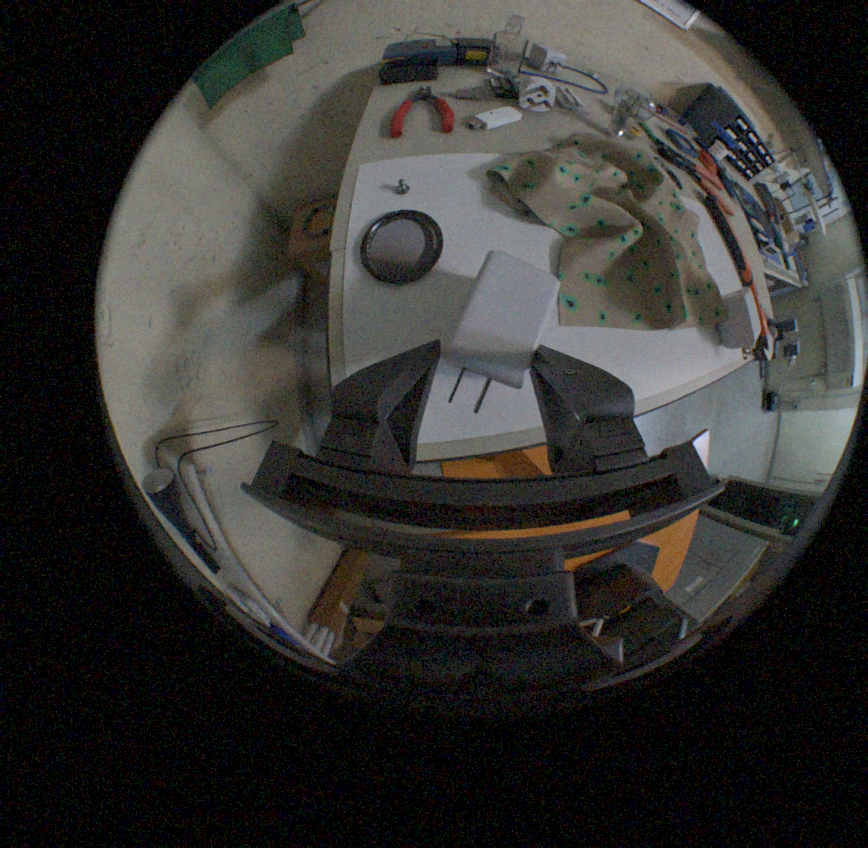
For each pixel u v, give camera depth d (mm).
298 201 671
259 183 486
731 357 215
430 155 193
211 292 389
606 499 56
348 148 525
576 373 88
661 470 53
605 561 194
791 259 428
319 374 952
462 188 191
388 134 194
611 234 193
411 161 190
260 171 440
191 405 274
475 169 196
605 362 185
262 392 619
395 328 168
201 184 239
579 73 286
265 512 424
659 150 254
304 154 474
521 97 204
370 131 193
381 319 168
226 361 453
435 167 192
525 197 172
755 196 388
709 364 205
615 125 214
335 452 60
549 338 181
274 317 743
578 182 191
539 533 202
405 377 92
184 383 262
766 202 379
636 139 253
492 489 55
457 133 204
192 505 107
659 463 56
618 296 193
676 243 213
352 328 164
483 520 66
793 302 959
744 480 860
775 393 1193
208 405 343
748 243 280
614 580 169
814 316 652
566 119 233
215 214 347
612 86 297
